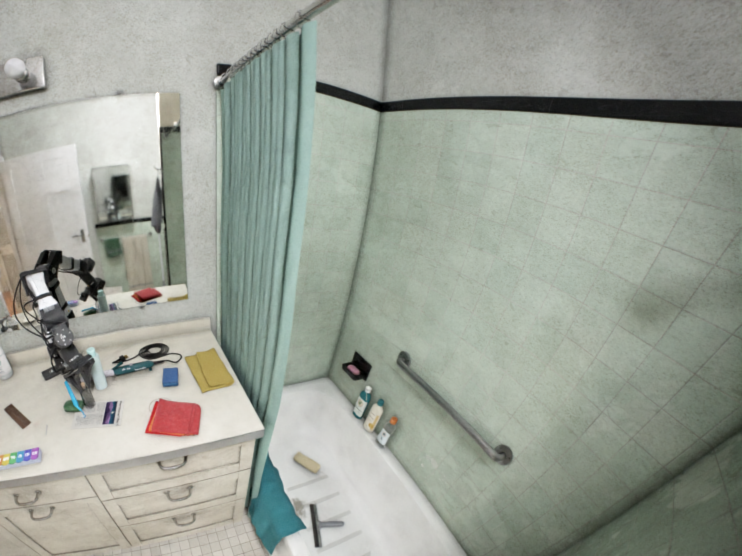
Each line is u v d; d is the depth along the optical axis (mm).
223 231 991
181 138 831
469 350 845
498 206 588
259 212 696
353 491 1510
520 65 312
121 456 803
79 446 825
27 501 831
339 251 1289
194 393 1017
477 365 819
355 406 1544
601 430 392
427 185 822
